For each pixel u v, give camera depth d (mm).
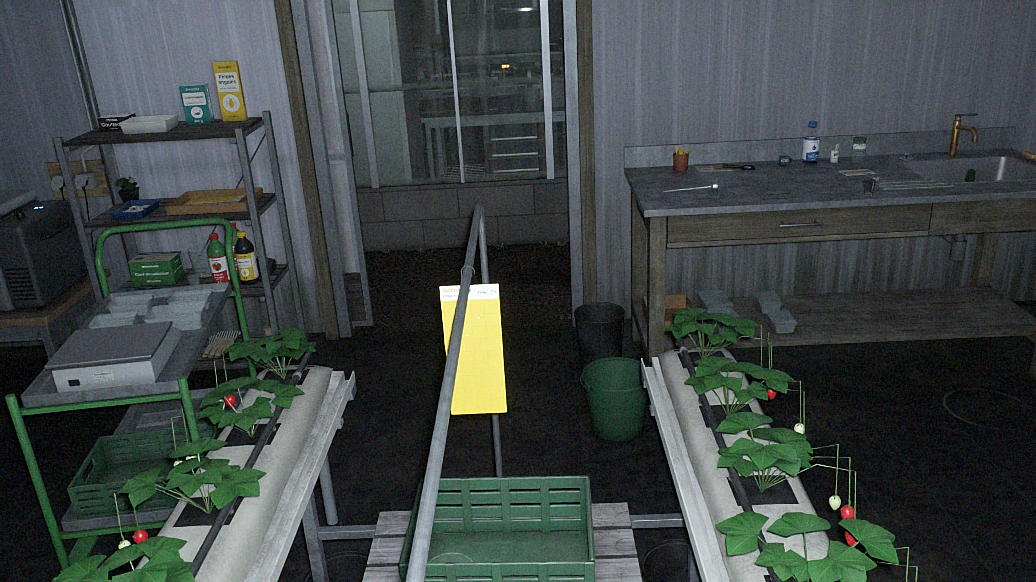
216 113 3974
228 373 4067
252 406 1655
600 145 4008
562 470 3151
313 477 1730
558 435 3380
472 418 3542
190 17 3807
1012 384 3553
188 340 2722
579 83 3836
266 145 4030
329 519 2283
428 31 11005
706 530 1493
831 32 3795
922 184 3347
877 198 3214
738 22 3783
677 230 3318
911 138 3799
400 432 3470
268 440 1686
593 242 4132
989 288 3968
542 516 1975
